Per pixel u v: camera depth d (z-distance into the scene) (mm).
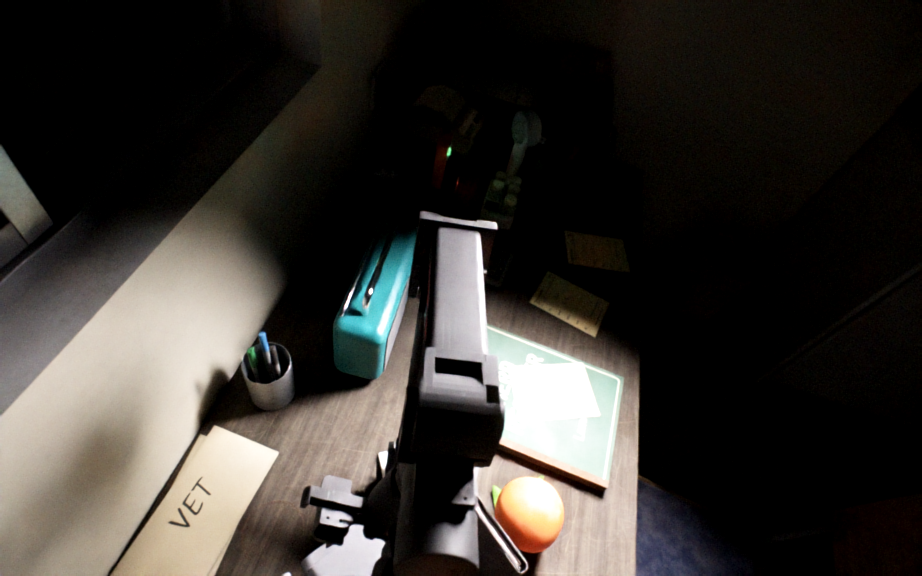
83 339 466
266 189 743
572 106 1587
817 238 1799
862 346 1628
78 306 474
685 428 1755
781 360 1786
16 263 458
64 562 543
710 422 1787
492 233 539
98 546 596
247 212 707
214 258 656
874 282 1486
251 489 715
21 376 426
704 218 2104
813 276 1757
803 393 1935
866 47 1513
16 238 455
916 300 1444
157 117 615
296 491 729
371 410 825
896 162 1550
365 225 994
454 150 1259
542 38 1735
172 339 616
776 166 1855
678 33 1613
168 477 715
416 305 971
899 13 1435
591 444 827
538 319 998
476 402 354
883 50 1508
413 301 976
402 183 1183
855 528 898
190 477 711
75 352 461
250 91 728
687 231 2175
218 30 701
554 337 977
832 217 1755
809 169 1832
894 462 1809
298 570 668
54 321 461
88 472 534
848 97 1624
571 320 1009
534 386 876
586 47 1678
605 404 878
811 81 1617
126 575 630
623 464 837
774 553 1534
